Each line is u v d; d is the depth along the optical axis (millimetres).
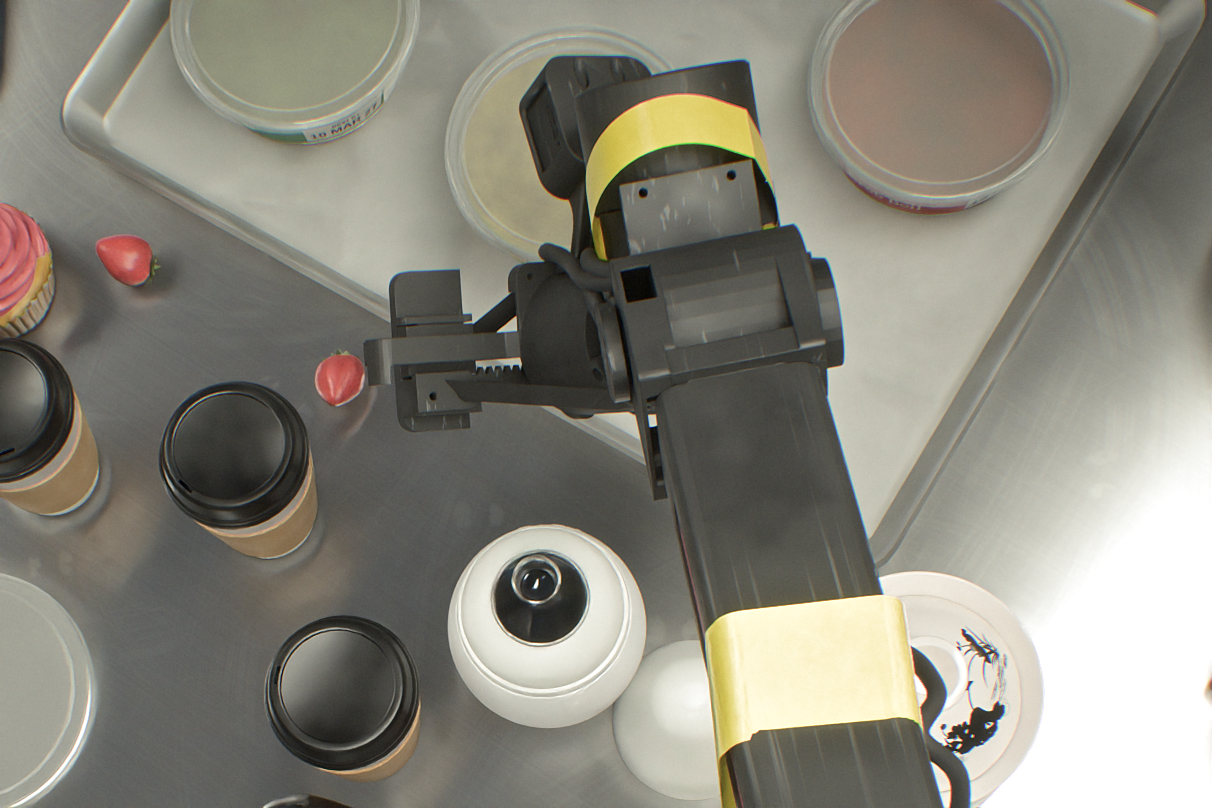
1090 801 1044
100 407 1129
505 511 1098
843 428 1086
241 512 1001
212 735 1090
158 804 1086
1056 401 1083
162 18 1159
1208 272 1088
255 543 1048
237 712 1091
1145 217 1096
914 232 1102
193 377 1127
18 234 1101
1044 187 1100
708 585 675
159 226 1145
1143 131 1080
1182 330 1084
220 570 1106
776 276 732
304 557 1103
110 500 1119
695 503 692
